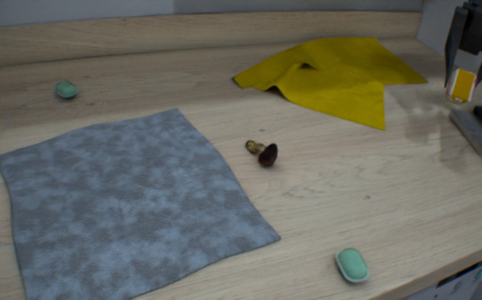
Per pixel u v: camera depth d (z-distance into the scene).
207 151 0.631
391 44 1.127
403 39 1.176
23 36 0.759
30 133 0.617
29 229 0.466
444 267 0.515
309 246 0.514
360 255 0.488
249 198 0.569
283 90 0.797
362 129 0.749
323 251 0.510
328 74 0.909
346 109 0.797
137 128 0.654
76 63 0.811
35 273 0.423
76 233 0.476
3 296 0.400
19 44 0.763
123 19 0.829
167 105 0.729
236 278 0.463
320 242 0.521
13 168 0.544
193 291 0.442
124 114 0.690
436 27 1.133
